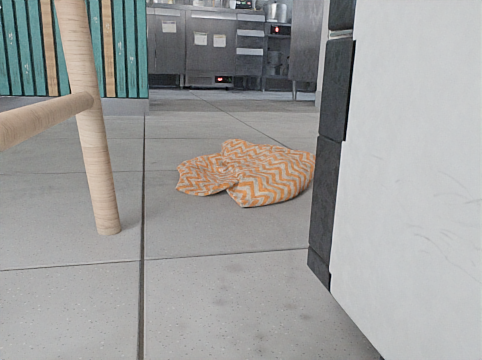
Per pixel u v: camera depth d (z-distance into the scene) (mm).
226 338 316
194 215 579
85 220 547
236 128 1466
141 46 1652
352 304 265
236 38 4000
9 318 331
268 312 352
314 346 311
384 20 221
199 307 356
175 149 1047
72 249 459
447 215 179
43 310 344
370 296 243
